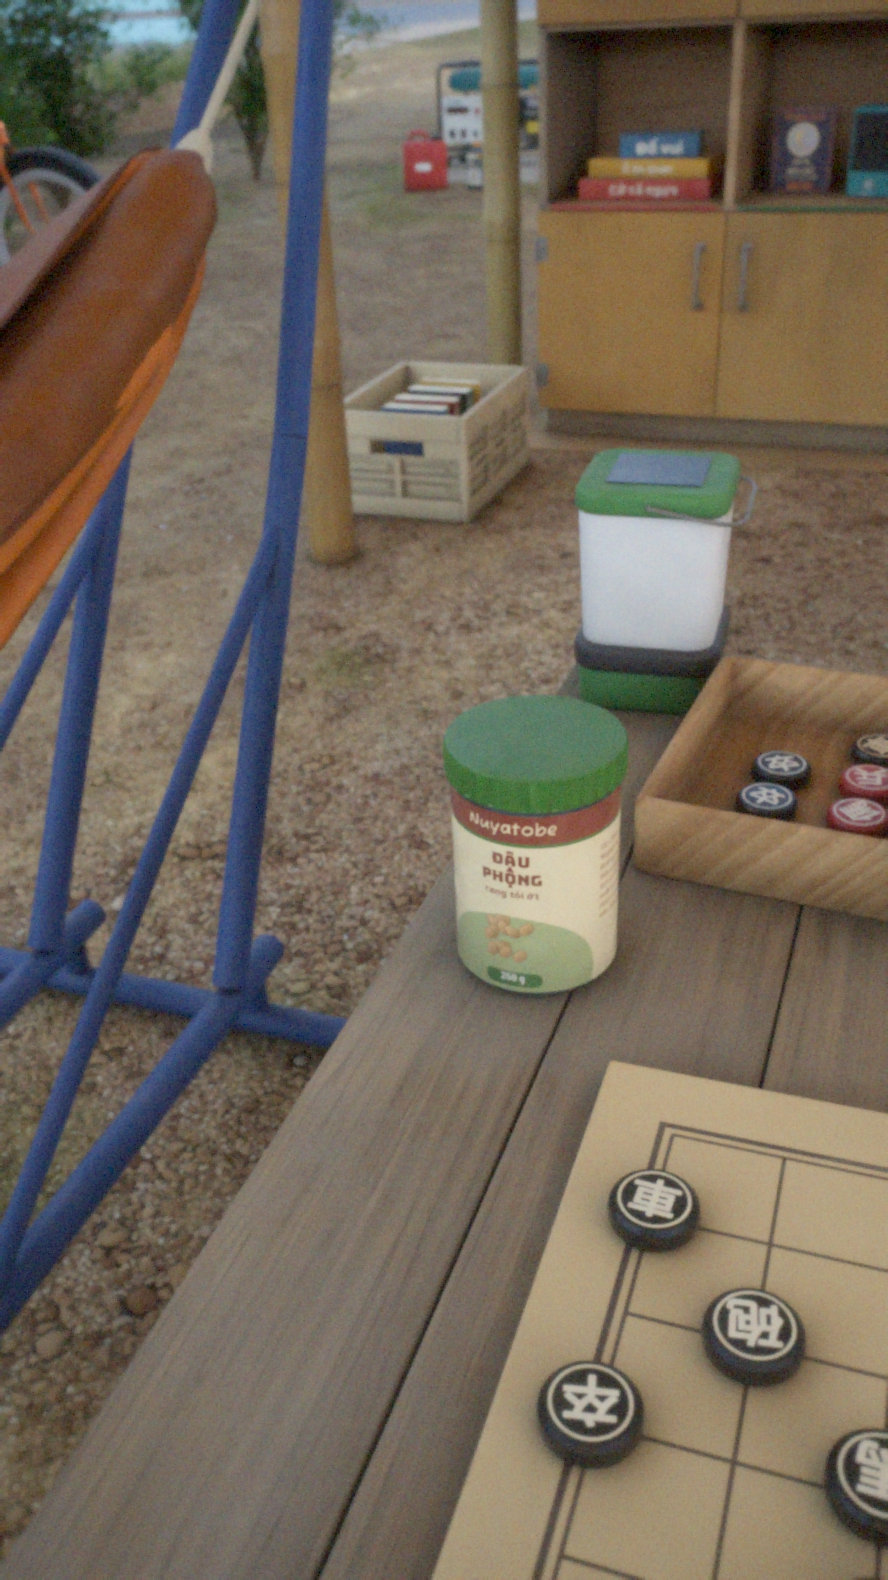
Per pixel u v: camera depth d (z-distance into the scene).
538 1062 0.621
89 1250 1.131
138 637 2.240
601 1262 0.505
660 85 3.068
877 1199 0.526
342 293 4.833
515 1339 0.478
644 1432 0.445
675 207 2.790
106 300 1.038
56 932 1.335
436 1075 0.615
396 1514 0.437
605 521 0.851
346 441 2.407
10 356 0.982
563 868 0.619
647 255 2.850
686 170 2.844
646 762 0.856
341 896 1.565
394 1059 0.625
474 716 0.647
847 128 2.984
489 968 0.658
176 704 2.017
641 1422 0.437
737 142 2.707
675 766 0.775
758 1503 0.422
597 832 0.620
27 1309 1.082
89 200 1.093
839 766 0.831
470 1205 0.548
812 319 2.801
